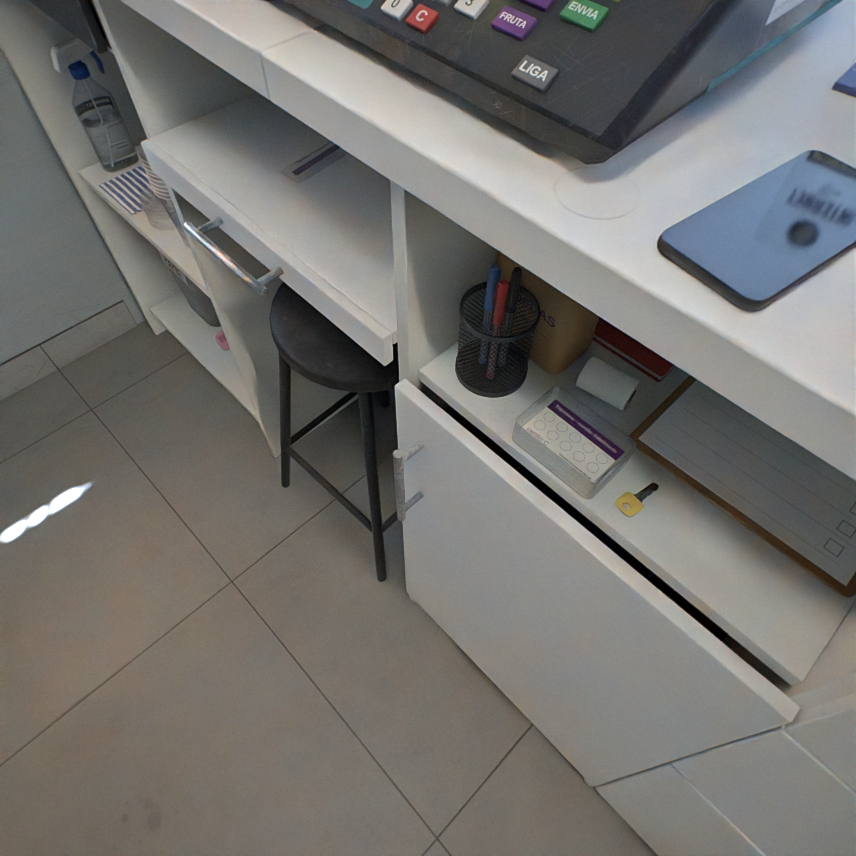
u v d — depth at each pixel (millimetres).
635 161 415
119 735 1209
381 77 476
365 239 735
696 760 682
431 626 1328
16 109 1294
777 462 600
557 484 619
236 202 773
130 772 1174
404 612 1344
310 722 1221
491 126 438
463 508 756
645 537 585
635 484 617
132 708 1236
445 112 448
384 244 730
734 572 566
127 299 1747
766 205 374
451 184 418
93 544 1431
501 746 1199
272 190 787
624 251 364
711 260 346
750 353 322
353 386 933
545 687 938
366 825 1127
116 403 1659
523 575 739
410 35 443
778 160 415
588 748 958
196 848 1108
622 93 376
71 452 1571
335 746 1198
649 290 347
